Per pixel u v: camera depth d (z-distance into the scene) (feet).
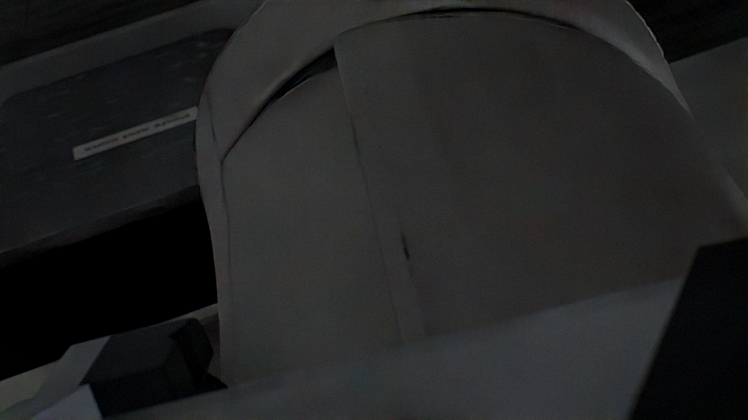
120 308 4.351
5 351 3.061
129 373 0.514
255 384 0.396
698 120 3.948
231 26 4.219
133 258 4.319
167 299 4.378
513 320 0.388
